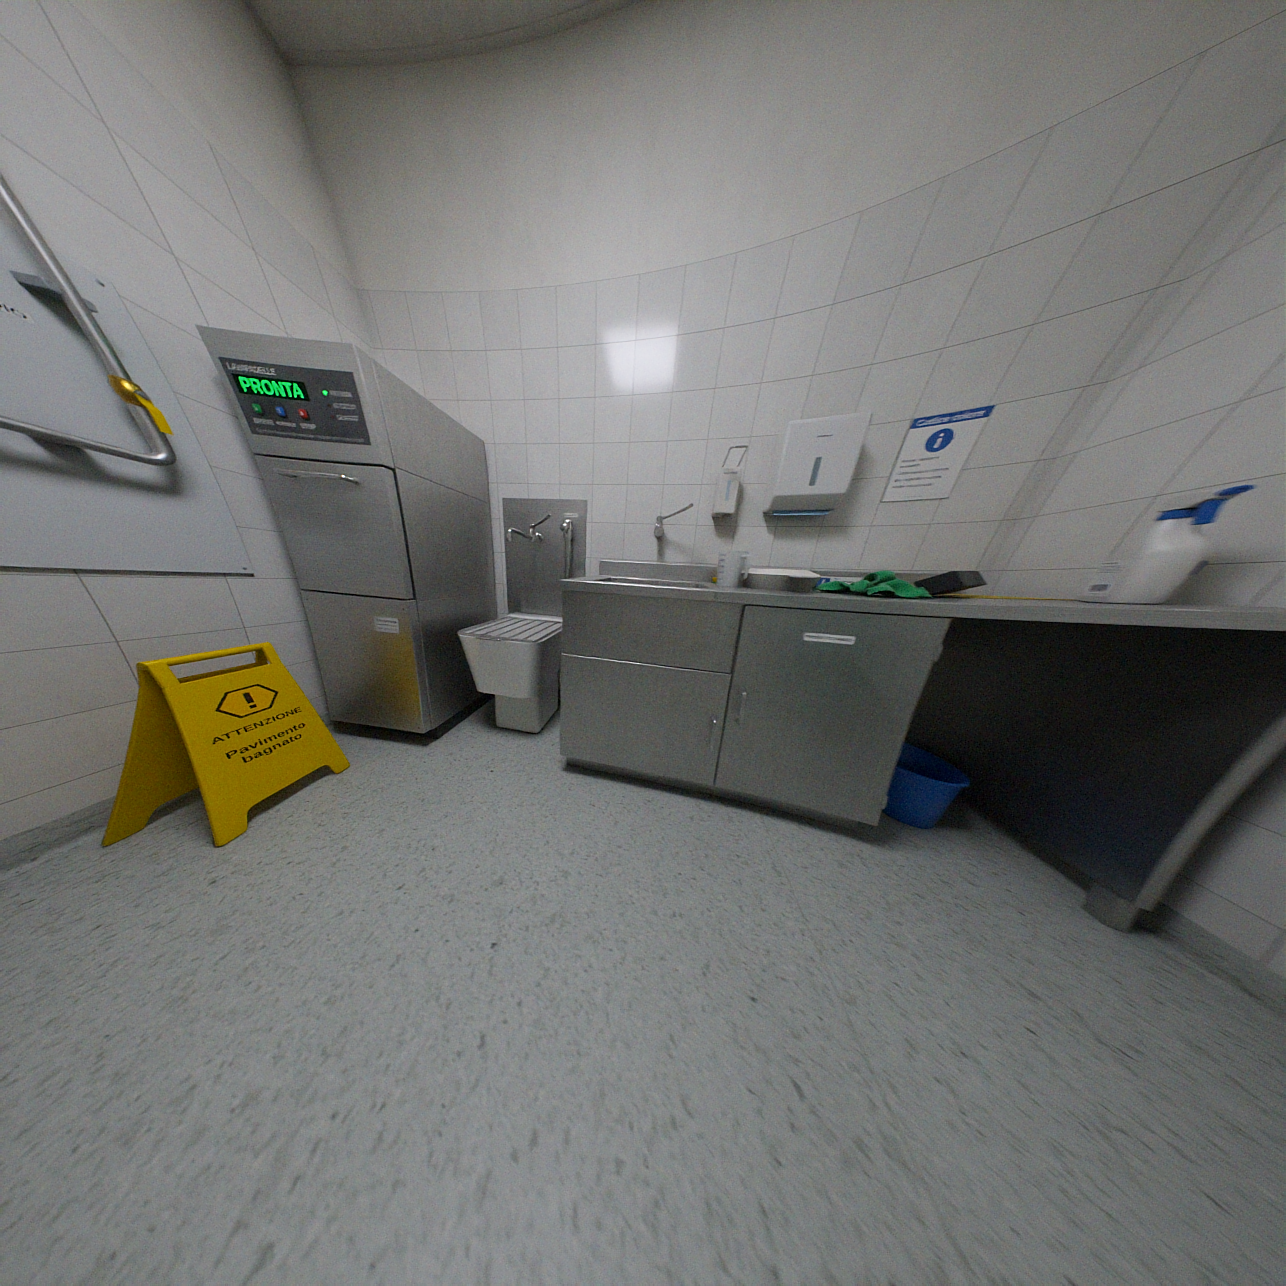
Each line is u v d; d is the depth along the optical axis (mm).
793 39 1107
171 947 775
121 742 1041
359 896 813
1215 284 1032
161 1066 640
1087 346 1113
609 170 1234
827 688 911
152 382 1038
